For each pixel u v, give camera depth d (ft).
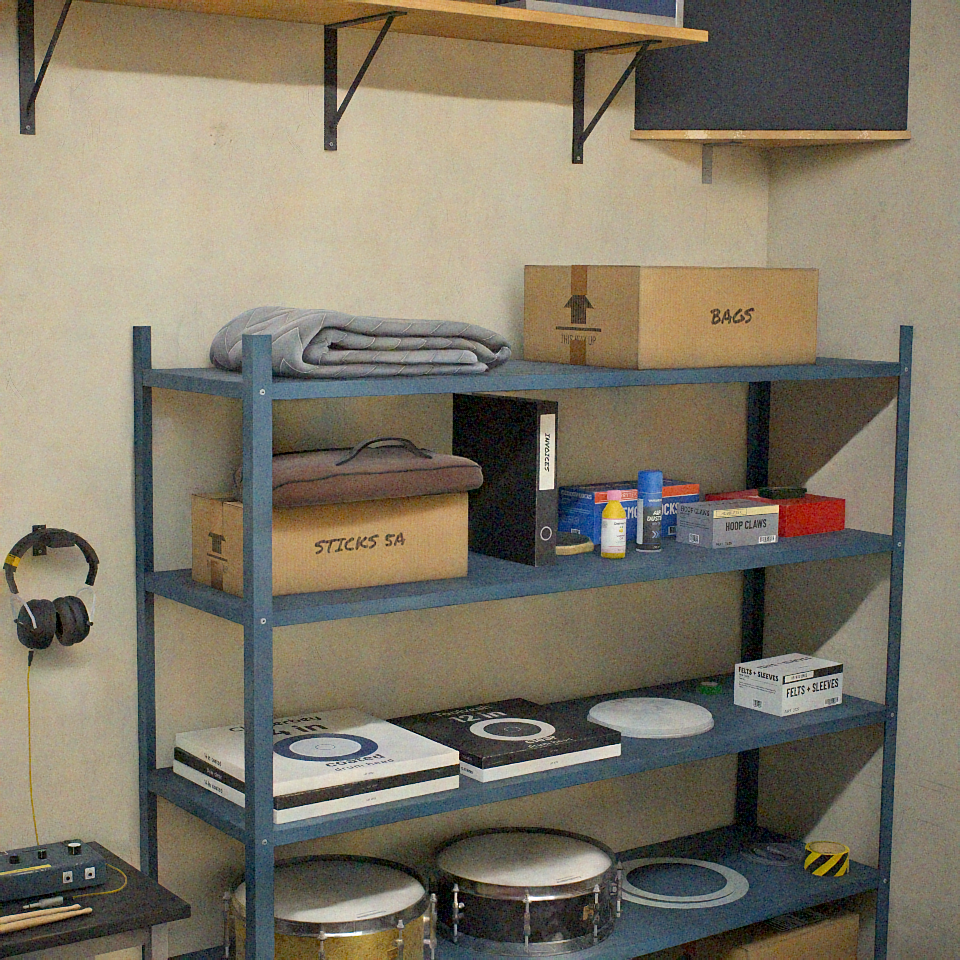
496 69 12.028
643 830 13.553
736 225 13.467
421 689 12.198
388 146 11.592
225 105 10.877
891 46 12.412
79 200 10.391
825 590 13.390
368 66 10.912
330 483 9.918
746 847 13.444
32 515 10.424
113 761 10.894
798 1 12.482
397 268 11.731
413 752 10.564
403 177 11.684
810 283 11.980
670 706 12.414
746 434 13.755
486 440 11.510
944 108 12.190
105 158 10.458
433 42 11.711
